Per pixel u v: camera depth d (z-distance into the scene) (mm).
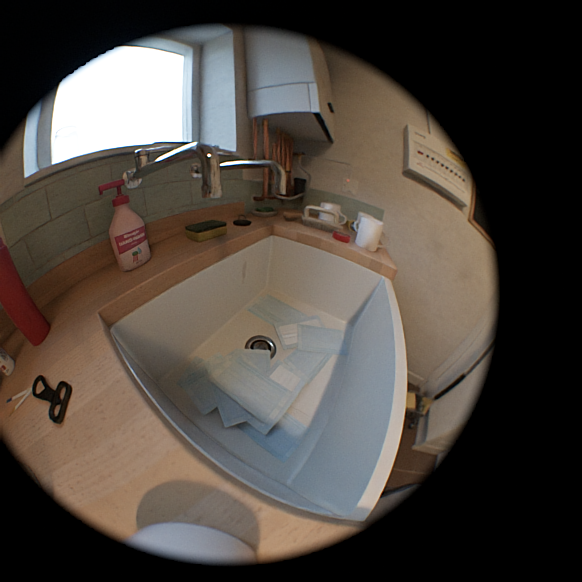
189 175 380
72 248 229
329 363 376
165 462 67
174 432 94
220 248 363
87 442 60
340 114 340
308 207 485
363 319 402
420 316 533
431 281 422
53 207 156
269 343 449
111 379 115
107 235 288
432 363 470
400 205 425
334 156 537
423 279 466
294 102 255
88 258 265
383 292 302
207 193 161
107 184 179
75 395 91
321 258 458
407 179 316
